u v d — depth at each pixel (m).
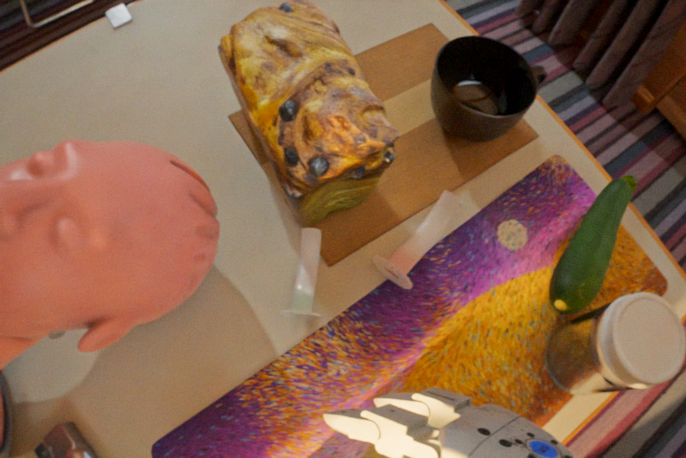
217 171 0.483
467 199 0.491
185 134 0.498
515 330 0.440
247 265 0.449
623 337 0.314
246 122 0.503
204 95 0.518
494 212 0.485
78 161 0.280
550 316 0.448
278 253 0.456
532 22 1.633
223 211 0.468
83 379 0.396
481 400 0.414
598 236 0.434
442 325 0.438
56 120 0.496
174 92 0.518
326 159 0.352
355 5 0.587
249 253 0.453
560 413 0.415
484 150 0.511
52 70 0.523
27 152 0.478
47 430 0.375
